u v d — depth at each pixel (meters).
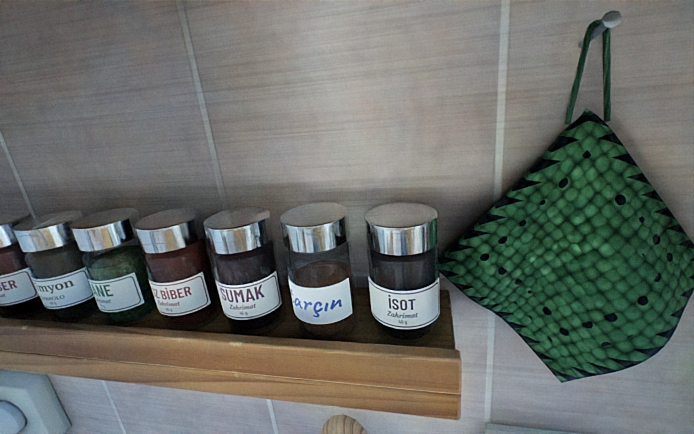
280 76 0.231
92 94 0.266
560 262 0.217
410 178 0.236
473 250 0.225
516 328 0.248
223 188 0.270
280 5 0.216
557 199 0.202
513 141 0.215
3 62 0.273
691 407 0.250
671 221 0.198
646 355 0.200
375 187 0.243
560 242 0.213
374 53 0.214
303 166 0.249
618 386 0.256
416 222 0.182
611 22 0.160
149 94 0.256
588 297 0.209
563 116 0.204
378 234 0.186
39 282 0.250
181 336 0.201
